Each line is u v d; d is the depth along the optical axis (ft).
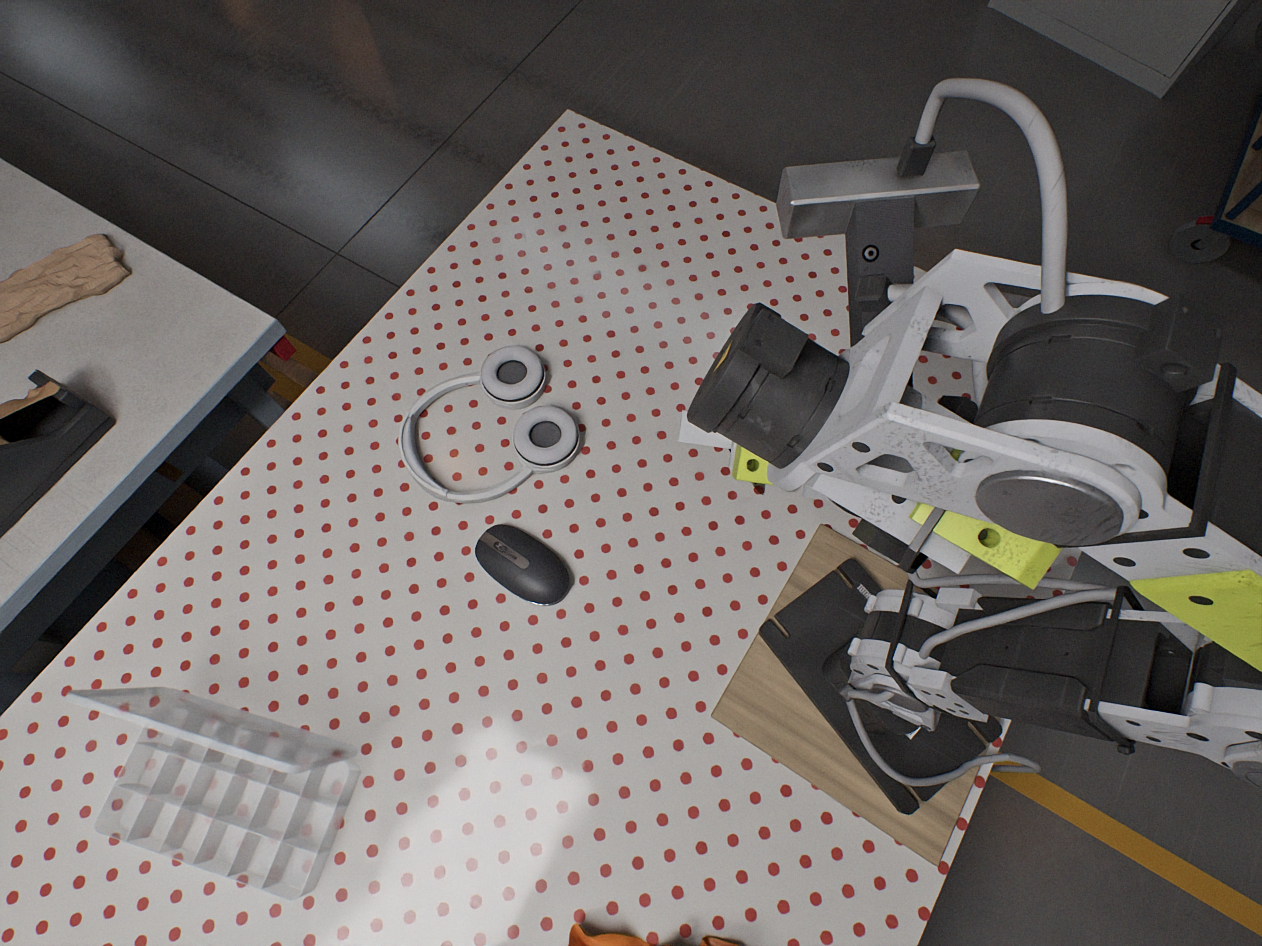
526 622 2.294
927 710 1.680
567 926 1.956
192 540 2.439
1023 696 1.326
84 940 1.974
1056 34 6.988
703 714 2.167
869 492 0.928
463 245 2.922
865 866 1.994
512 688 2.213
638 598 2.315
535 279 2.843
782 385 0.920
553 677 2.223
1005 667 1.404
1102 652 1.250
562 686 2.211
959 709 1.537
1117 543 0.745
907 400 0.907
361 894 2.000
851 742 2.065
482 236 2.938
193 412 2.932
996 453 0.679
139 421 2.891
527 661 2.245
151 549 4.229
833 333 2.702
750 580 2.329
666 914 1.961
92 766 2.156
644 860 2.015
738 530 2.399
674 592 2.320
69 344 3.053
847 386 0.921
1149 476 0.637
